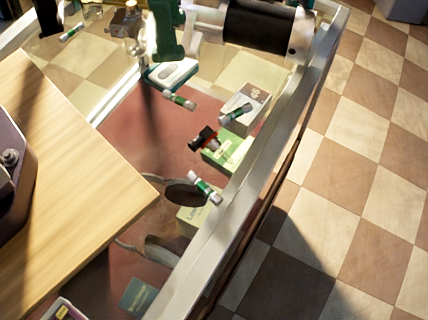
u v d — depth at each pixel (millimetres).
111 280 849
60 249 391
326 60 591
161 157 1031
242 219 444
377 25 2142
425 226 1426
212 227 460
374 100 1788
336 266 1343
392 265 1338
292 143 1067
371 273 1324
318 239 1401
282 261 1355
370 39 2053
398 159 1604
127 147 1044
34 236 397
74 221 410
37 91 511
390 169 1574
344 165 1579
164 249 594
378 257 1358
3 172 338
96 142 466
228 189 488
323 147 1625
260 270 1336
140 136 1065
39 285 367
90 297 822
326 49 606
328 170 1564
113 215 416
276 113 555
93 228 407
